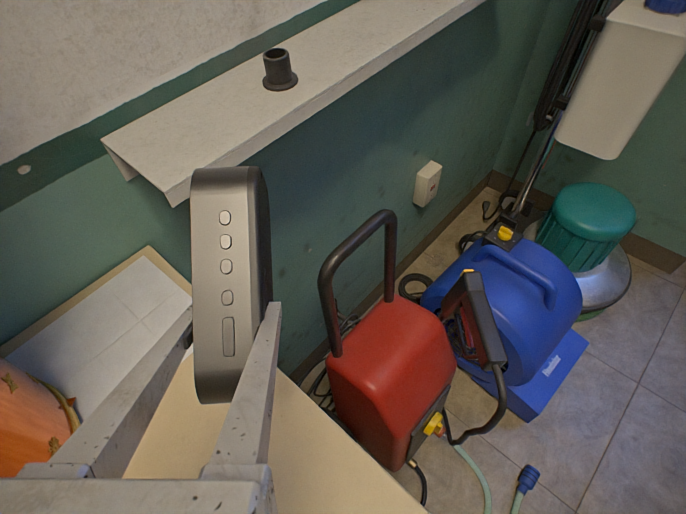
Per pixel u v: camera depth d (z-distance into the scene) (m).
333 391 0.927
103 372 0.432
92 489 0.092
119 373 0.431
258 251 0.199
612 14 0.813
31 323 0.479
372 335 0.812
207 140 0.410
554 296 0.964
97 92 0.399
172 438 0.387
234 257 0.198
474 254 1.135
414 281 1.494
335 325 0.695
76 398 0.417
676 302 1.375
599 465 1.094
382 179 0.972
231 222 0.199
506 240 1.090
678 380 1.217
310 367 1.304
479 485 1.082
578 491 1.060
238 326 0.194
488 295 0.996
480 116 1.249
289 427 0.386
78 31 0.361
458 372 1.274
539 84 1.345
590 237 1.152
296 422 0.388
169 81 0.448
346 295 1.203
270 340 0.180
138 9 0.387
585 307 1.263
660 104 1.147
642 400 1.188
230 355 0.192
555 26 1.207
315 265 0.949
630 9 0.821
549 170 1.517
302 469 0.363
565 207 1.186
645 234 1.414
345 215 0.929
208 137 0.413
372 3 0.591
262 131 0.417
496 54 1.086
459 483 1.088
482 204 1.709
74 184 0.430
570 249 1.227
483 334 0.602
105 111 0.414
